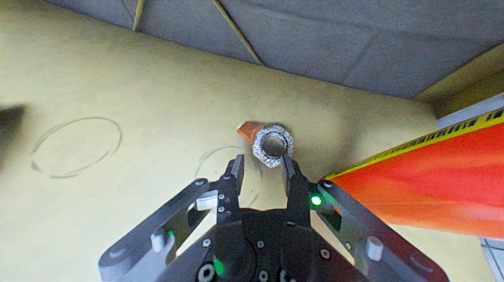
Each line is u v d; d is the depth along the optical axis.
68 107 0.246
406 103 0.287
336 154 0.236
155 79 0.279
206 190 0.114
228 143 0.234
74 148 0.220
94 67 0.281
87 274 0.168
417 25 0.212
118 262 0.069
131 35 0.323
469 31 0.210
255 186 0.209
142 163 0.215
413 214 0.100
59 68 0.275
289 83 0.294
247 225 0.083
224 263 0.060
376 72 0.273
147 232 0.080
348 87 0.297
